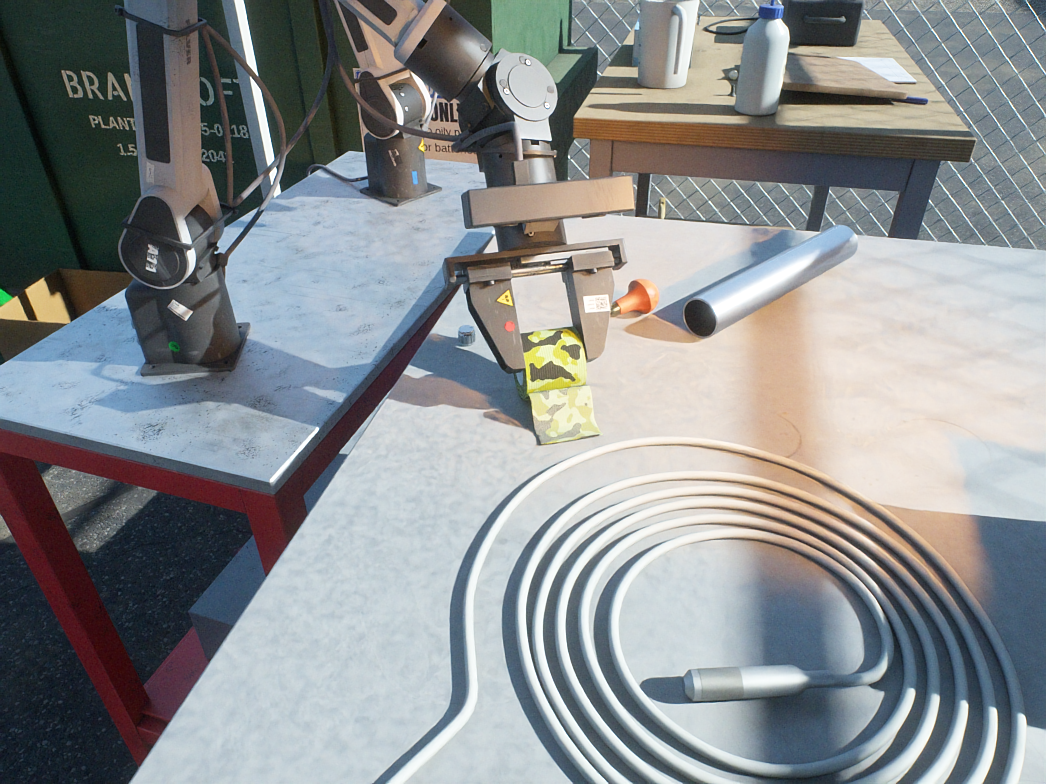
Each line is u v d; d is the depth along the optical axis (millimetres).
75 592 861
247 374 744
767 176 1331
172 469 650
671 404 631
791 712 403
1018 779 369
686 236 910
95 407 702
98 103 1871
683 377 664
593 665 421
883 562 484
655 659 431
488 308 600
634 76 1579
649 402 634
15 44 1835
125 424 680
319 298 872
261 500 634
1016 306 762
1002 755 383
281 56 1694
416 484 554
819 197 2336
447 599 467
